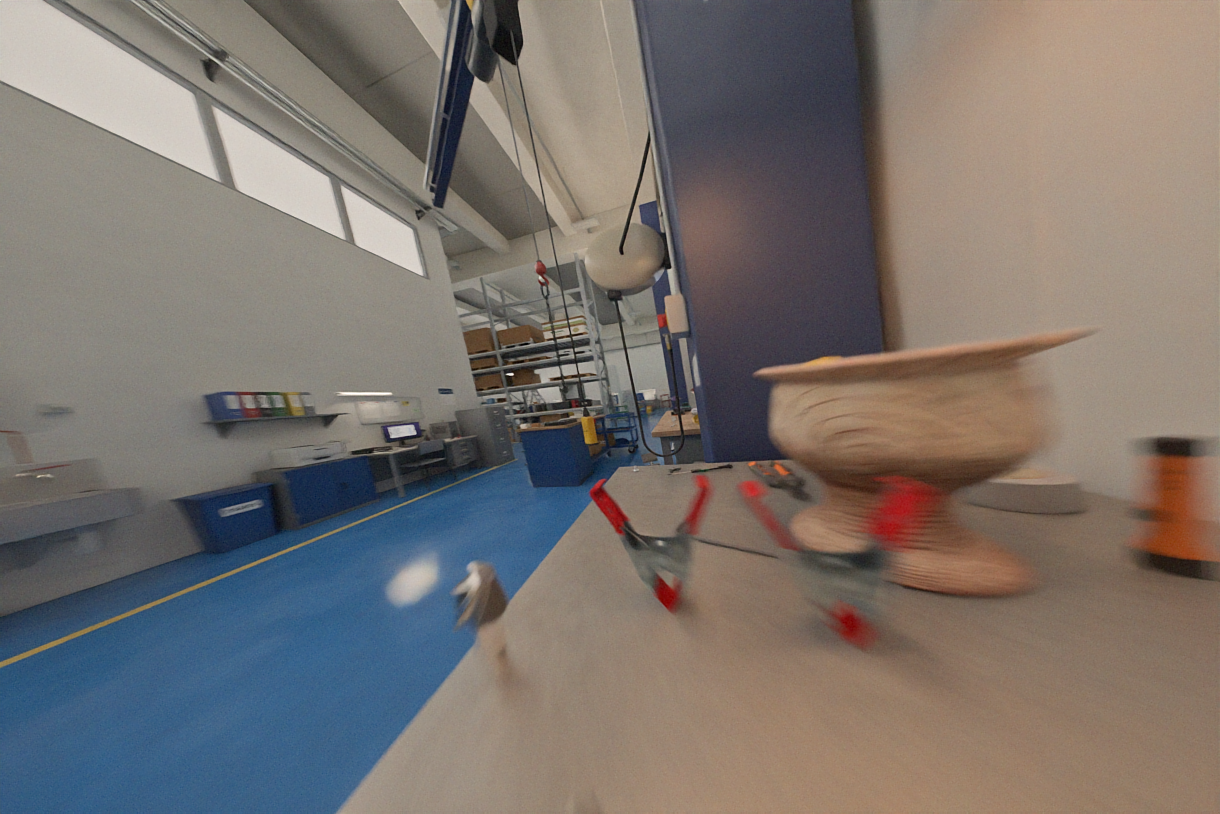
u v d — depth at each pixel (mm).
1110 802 114
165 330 2248
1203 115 280
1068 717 142
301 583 1594
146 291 2193
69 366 1869
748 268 726
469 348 7915
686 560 230
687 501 481
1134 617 191
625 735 155
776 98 663
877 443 223
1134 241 332
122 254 2119
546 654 211
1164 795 115
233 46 2914
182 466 2224
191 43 2502
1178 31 286
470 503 2732
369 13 3250
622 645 212
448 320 5188
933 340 606
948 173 522
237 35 2958
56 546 1745
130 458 2022
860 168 642
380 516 2631
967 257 513
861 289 673
